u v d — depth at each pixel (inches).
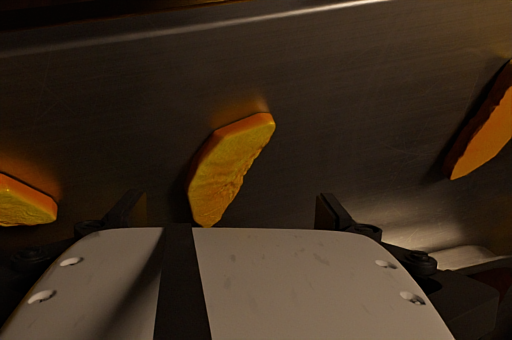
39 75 9.25
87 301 3.65
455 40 11.62
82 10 10.35
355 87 11.66
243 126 10.93
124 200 7.33
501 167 15.48
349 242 5.35
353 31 10.63
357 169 13.59
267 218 13.84
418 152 13.87
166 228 5.47
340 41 10.70
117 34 9.26
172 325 2.54
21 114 9.66
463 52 11.94
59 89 9.54
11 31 9.63
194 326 2.53
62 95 9.64
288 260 4.50
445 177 14.99
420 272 6.07
